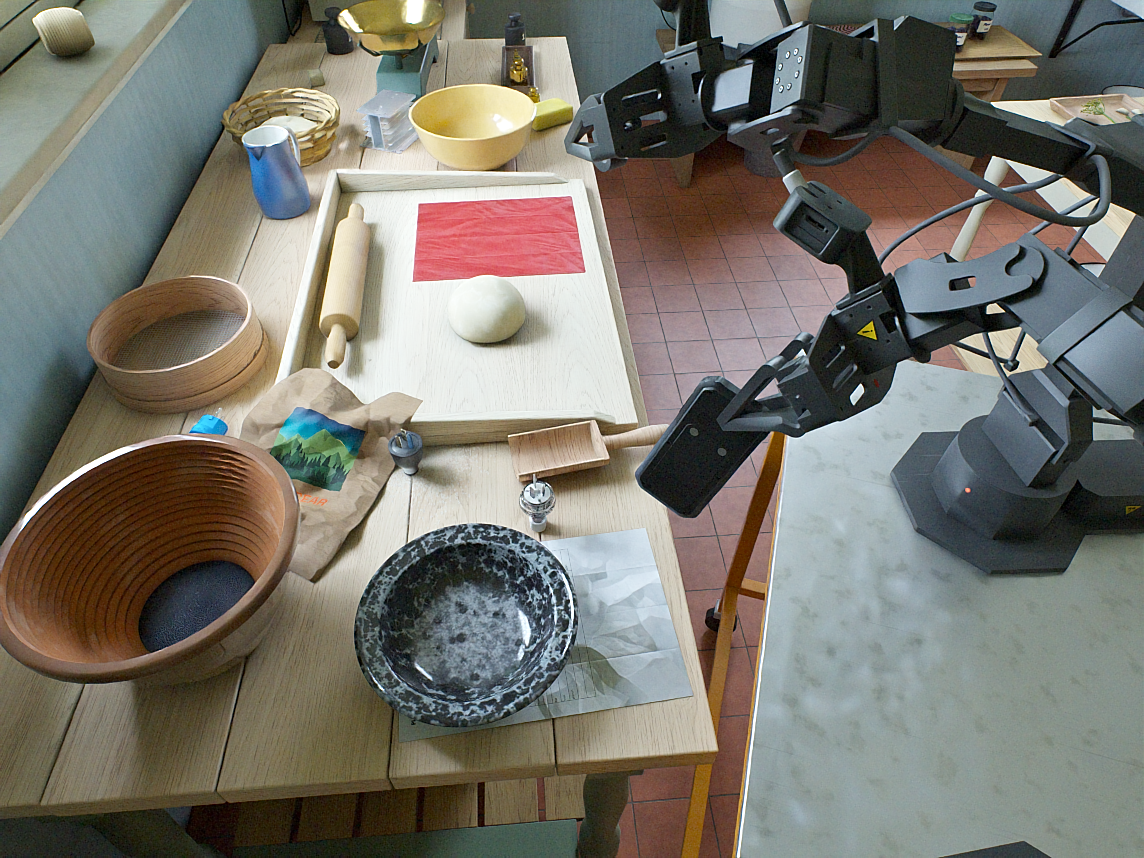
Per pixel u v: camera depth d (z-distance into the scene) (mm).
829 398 424
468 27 2786
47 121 1017
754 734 685
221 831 1384
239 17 1808
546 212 1347
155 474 785
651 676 763
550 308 1154
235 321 1161
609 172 3114
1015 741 682
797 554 821
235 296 1121
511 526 893
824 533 841
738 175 3100
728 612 1475
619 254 2696
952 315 424
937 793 651
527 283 1199
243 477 785
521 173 1407
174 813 1280
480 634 793
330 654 780
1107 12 3106
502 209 1354
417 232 1300
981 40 2898
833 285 2570
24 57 1173
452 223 1320
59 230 1044
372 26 1631
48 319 1009
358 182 1381
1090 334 345
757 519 1342
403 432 910
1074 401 719
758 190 3015
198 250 1296
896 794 650
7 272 933
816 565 811
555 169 1500
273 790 695
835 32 439
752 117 491
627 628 800
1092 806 644
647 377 2245
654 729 727
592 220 1332
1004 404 801
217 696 748
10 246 941
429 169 1498
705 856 1358
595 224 1358
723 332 2393
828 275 2611
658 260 2671
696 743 718
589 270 1224
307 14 2293
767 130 486
